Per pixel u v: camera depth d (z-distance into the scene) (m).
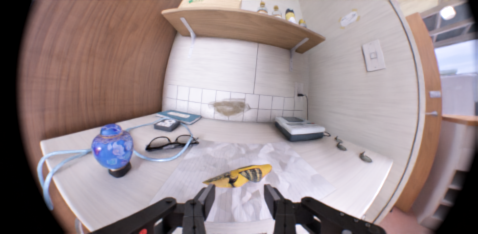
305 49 0.506
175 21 0.315
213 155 0.177
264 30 0.403
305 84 0.569
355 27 0.223
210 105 0.461
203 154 0.172
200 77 0.469
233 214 0.056
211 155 0.176
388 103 0.118
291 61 0.552
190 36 0.468
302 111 0.544
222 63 0.492
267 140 0.290
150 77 0.317
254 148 0.234
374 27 0.143
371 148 0.139
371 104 0.178
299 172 0.134
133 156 0.079
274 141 0.284
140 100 0.262
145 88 0.291
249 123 0.470
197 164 0.136
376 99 0.161
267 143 0.267
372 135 0.151
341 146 0.197
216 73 0.484
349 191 0.056
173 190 0.065
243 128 0.389
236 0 0.312
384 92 0.135
